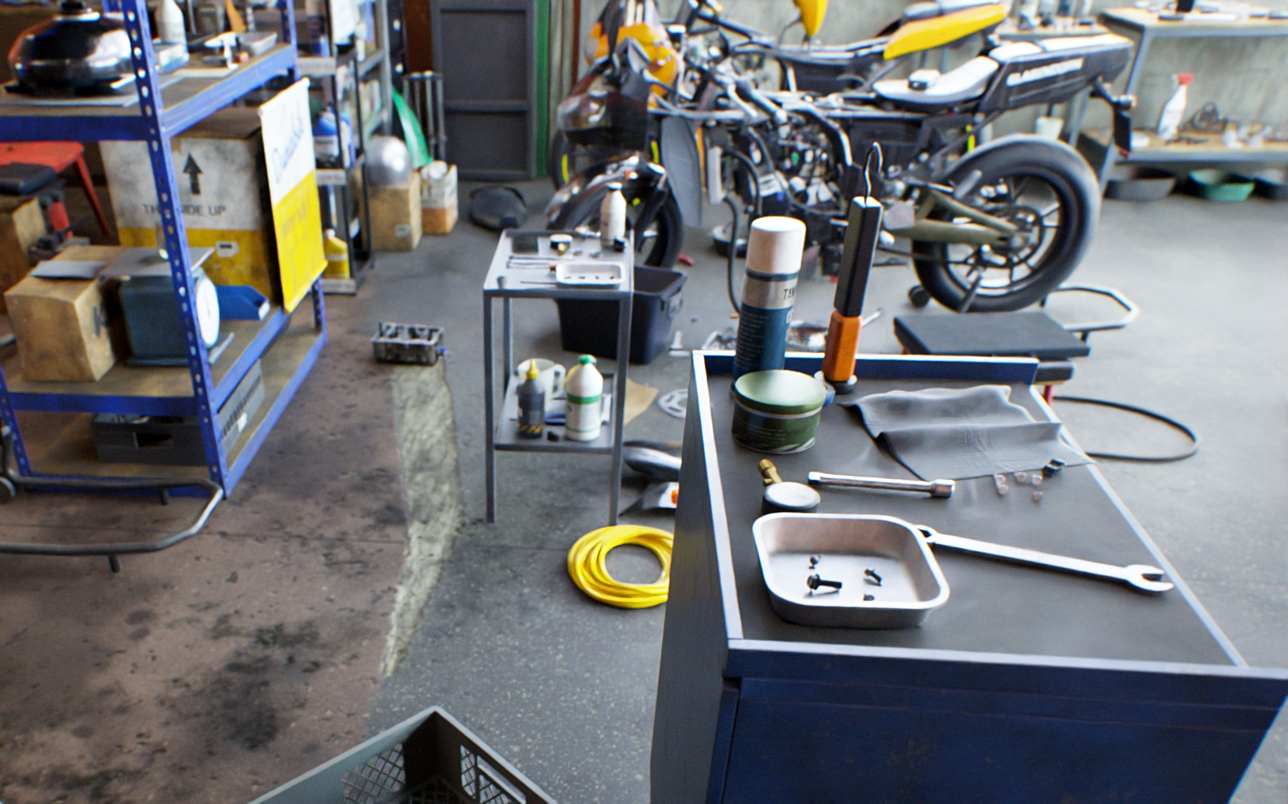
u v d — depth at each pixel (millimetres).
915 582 995
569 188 3682
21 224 4139
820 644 894
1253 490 2901
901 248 4767
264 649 2408
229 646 2420
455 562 2692
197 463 3026
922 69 5475
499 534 2800
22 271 4201
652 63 4536
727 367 1433
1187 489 2913
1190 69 5376
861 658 881
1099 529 1082
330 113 4247
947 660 873
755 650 890
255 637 2447
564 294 2463
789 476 1191
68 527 2882
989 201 3764
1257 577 2555
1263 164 5581
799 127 3760
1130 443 3147
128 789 2048
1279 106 5421
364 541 2787
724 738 950
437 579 2631
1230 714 868
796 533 1055
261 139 3232
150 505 2973
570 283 2465
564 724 2174
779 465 1213
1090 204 3639
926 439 1227
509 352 3052
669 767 1442
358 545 2771
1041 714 892
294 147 3370
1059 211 3729
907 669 882
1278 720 2135
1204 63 5353
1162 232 4876
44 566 2721
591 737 2140
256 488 3041
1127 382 3509
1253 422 3244
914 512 1119
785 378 1257
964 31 4438
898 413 1302
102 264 3002
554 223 3712
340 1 3862
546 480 3041
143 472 3008
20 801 2028
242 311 3274
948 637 939
